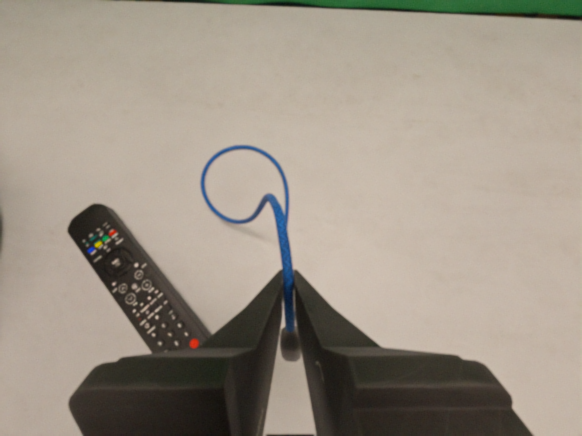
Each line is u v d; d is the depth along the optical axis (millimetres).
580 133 327
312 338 78
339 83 356
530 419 238
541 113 337
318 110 344
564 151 320
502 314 265
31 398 249
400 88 352
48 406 247
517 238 288
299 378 251
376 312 268
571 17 1189
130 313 251
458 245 287
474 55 368
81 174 321
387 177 313
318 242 291
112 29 394
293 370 253
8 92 361
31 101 356
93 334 266
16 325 269
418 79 357
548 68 359
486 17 390
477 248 286
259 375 73
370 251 287
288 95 352
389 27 386
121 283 259
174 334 245
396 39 379
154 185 315
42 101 356
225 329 75
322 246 289
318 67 365
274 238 293
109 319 270
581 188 305
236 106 348
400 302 270
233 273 282
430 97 347
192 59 374
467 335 260
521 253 283
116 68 371
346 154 323
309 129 335
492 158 319
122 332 266
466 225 294
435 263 282
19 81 367
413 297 272
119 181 317
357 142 328
